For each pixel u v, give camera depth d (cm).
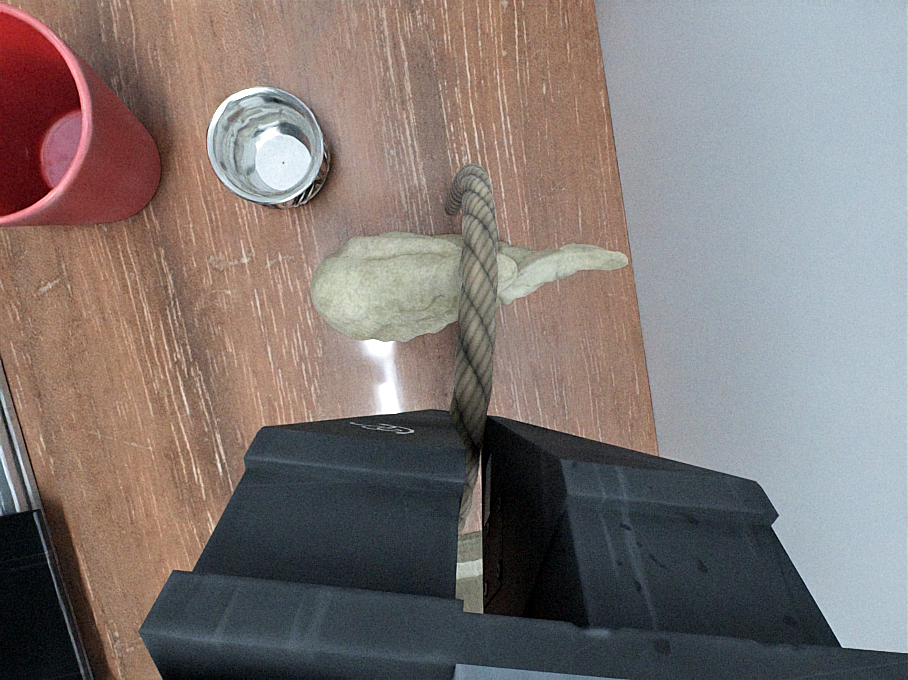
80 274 32.5
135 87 31.7
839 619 21.5
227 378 34.0
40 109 29.6
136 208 31.3
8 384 32.8
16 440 32.5
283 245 33.4
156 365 33.5
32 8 30.8
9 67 26.2
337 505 5.1
